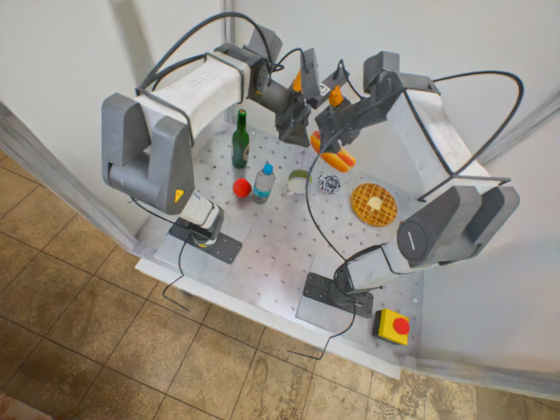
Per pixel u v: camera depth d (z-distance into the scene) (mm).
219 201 733
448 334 570
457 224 270
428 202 308
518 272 470
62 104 328
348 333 608
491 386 423
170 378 1122
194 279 612
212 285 614
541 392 338
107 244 1353
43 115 311
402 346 631
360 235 771
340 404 1201
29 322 1117
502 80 528
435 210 283
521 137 582
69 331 1131
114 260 1320
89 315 1178
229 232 677
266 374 1203
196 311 1279
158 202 280
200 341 1217
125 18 365
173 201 295
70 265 1266
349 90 669
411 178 845
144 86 259
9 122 256
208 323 1263
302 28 584
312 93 426
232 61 353
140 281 1296
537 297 420
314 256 693
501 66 509
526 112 560
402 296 699
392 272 393
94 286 1242
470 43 497
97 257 1311
